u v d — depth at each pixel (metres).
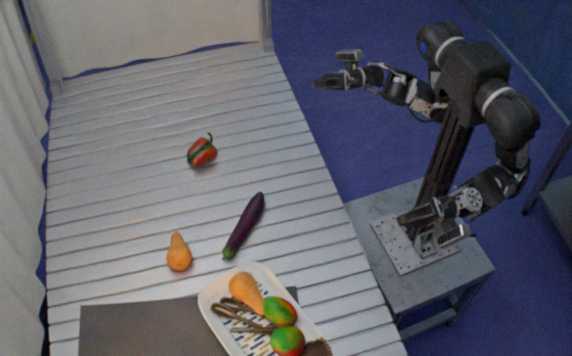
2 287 0.940
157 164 1.484
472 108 1.108
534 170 2.518
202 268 1.268
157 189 1.435
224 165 1.486
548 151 2.611
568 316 1.979
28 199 1.270
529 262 2.160
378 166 2.507
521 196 2.404
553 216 2.088
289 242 1.324
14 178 1.187
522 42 3.288
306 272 1.269
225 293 1.204
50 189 1.415
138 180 1.457
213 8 1.740
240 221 1.315
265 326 1.146
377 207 1.760
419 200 1.530
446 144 1.294
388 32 3.260
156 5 1.637
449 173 1.374
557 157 1.986
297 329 1.093
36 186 1.335
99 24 1.627
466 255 1.639
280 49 3.100
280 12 3.378
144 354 1.112
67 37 1.627
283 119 1.612
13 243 1.116
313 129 2.659
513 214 2.333
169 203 1.395
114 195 1.407
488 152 2.589
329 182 1.453
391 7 3.472
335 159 2.529
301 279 1.256
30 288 1.123
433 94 1.376
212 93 1.689
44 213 2.278
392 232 1.683
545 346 1.895
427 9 3.482
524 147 1.097
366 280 1.256
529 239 2.240
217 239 1.325
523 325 1.962
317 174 1.471
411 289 1.559
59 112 1.626
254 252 1.302
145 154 1.508
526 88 2.954
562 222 2.060
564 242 2.229
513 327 1.958
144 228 1.340
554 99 2.903
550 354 1.871
